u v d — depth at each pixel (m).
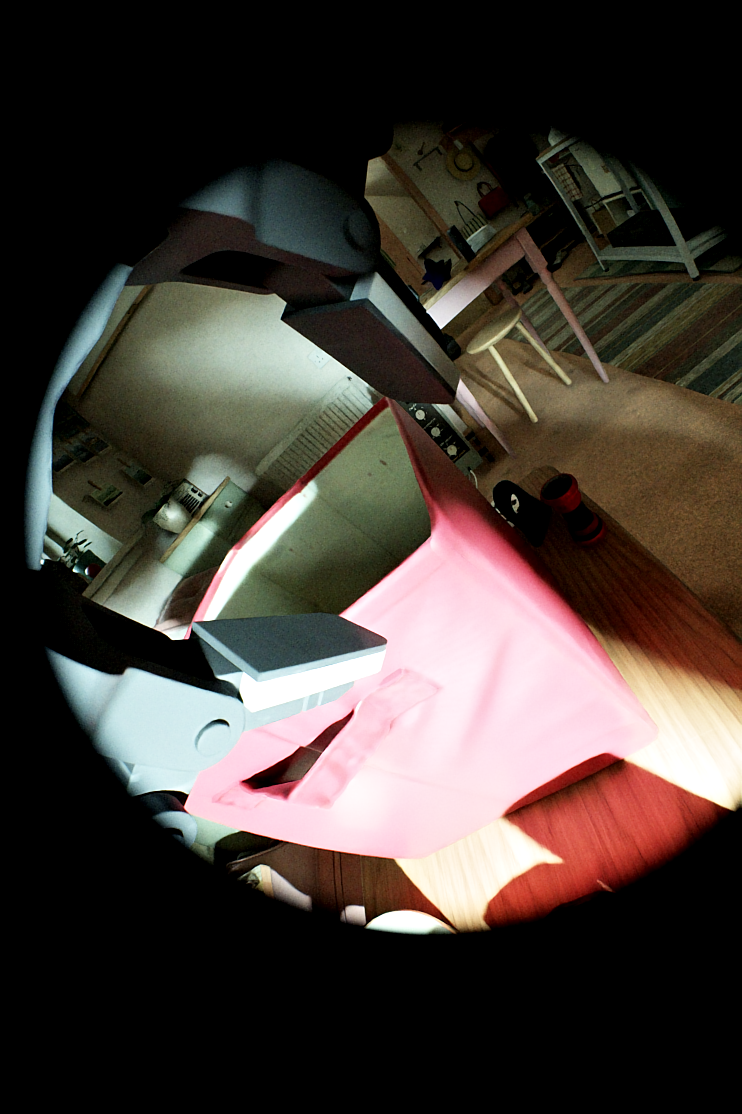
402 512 0.421
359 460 0.382
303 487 0.382
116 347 1.558
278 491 2.113
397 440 0.380
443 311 1.312
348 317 0.060
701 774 0.227
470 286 1.282
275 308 1.628
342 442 0.370
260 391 1.813
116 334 1.490
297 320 0.064
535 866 0.256
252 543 0.408
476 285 1.284
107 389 1.648
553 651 0.169
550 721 0.206
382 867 0.334
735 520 0.822
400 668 0.155
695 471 0.986
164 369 1.666
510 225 1.254
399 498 0.411
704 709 0.255
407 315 0.064
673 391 1.244
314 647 0.069
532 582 0.216
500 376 2.474
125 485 1.705
